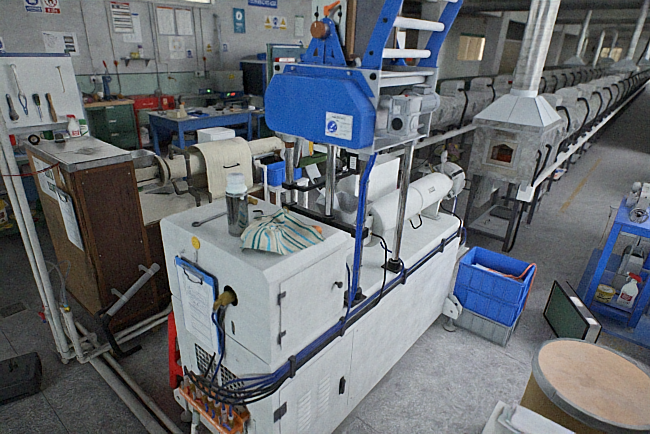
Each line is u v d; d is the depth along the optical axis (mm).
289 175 1624
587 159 7114
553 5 2927
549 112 3272
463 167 6342
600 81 6382
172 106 6662
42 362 2272
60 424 1915
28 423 1914
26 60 3398
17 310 2685
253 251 1232
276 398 1337
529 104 3136
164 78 6909
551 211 4718
